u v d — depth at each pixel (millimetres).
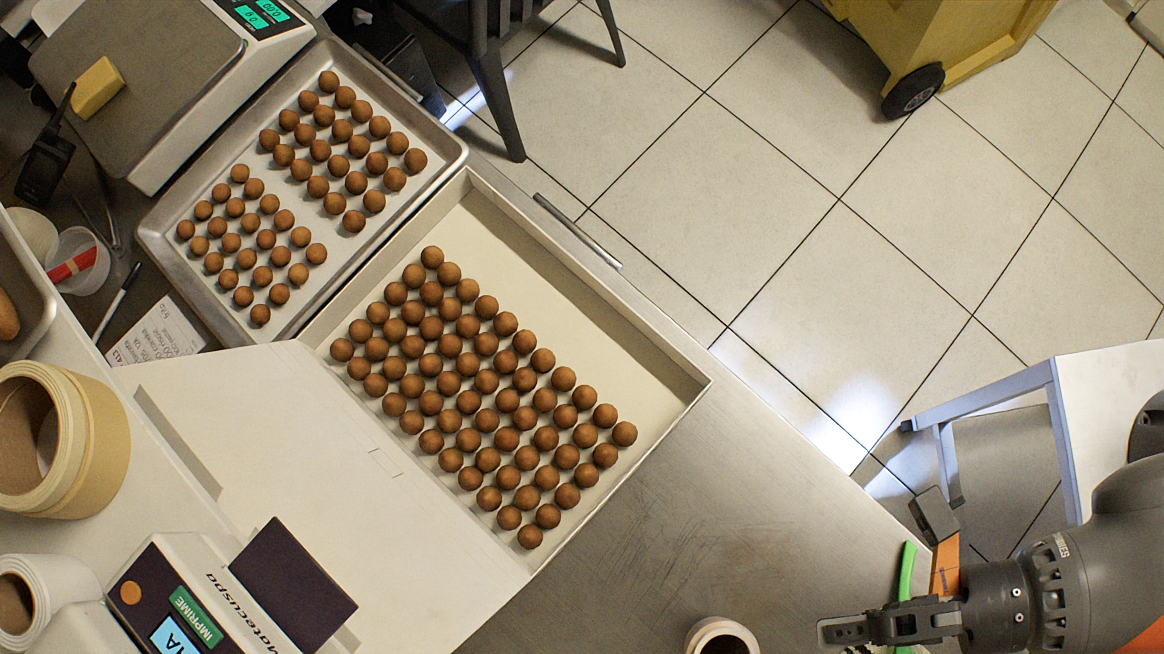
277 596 418
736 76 2045
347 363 997
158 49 1009
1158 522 479
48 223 1043
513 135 1909
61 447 432
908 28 1652
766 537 920
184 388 732
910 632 541
